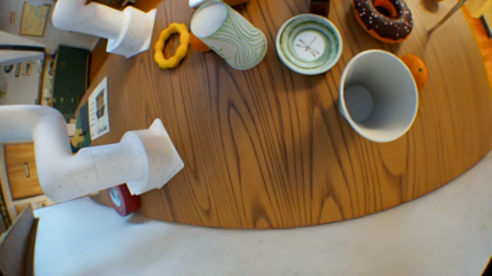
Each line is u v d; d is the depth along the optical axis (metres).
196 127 0.324
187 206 0.352
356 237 0.182
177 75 0.340
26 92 1.269
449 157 0.131
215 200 0.317
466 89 0.101
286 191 0.259
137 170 0.284
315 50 0.220
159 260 0.232
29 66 1.272
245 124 0.282
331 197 0.229
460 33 0.085
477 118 0.087
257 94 0.271
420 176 0.162
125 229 0.375
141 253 0.254
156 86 0.371
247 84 0.277
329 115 0.227
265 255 0.219
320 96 0.231
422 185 0.159
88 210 0.571
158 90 0.368
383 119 0.152
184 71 0.331
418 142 0.165
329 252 0.178
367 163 0.205
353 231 0.199
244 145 0.285
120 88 0.454
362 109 0.201
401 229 0.141
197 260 0.232
